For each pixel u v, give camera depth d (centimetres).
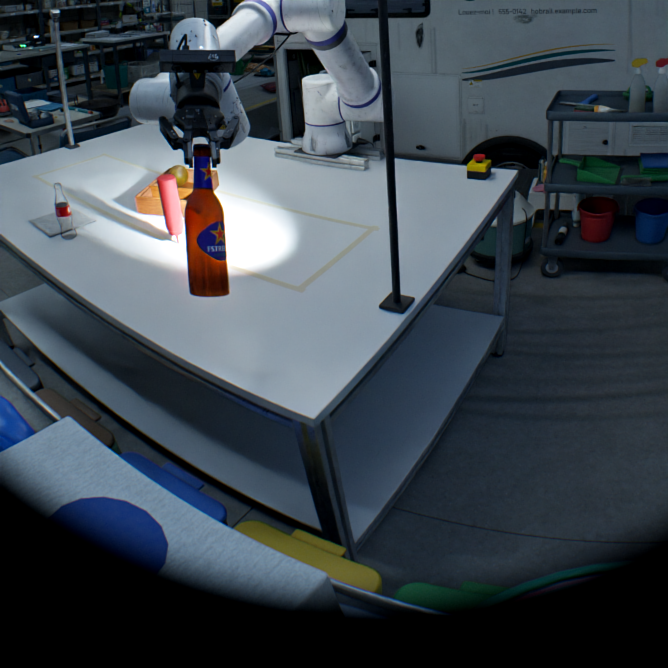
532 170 403.7
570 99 267.8
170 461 124.6
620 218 266.5
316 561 55.8
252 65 935.0
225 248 70.2
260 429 126.1
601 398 150.5
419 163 201.2
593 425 136.9
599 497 101.8
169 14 764.5
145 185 179.8
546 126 408.8
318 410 73.6
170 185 133.7
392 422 130.7
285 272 123.5
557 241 250.9
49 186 170.6
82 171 189.7
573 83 397.3
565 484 111.4
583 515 95.8
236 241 140.0
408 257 130.0
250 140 237.8
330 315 104.5
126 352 157.8
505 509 105.3
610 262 251.3
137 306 102.7
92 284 109.3
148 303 104.6
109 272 116.4
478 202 161.5
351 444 120.9
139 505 16.9
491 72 425.2
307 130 206.9
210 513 65.7
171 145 78.0
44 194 162.5
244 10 146.8
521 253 257.8
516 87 417.2
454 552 89.9
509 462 126.8
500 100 423.7
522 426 144.1
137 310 101.0
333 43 161.9
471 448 136.4
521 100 416.2
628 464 113.0
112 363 149.4
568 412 146.9
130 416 122.9
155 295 108.5
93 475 18.2
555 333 198.8
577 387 160.1
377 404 139.8
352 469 110.0
